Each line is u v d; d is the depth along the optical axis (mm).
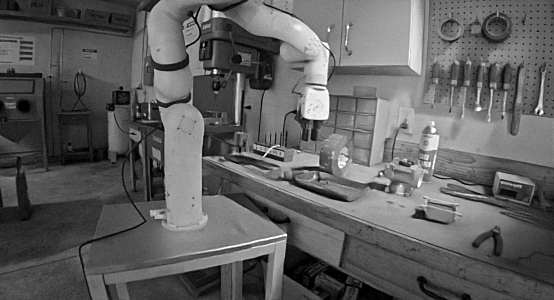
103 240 486
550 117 641
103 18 3395
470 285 396
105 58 3806
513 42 702
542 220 493
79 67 3520
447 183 829
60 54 3255
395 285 512
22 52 2827
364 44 927
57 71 3275
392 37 845
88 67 3628
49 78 3155
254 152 1131
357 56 955
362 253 572
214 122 1295
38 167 3071
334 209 568
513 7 679
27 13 2553
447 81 897
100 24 3354
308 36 620
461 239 425
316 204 591
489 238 423
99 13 3331
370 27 900
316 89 737
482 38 779
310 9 1091
